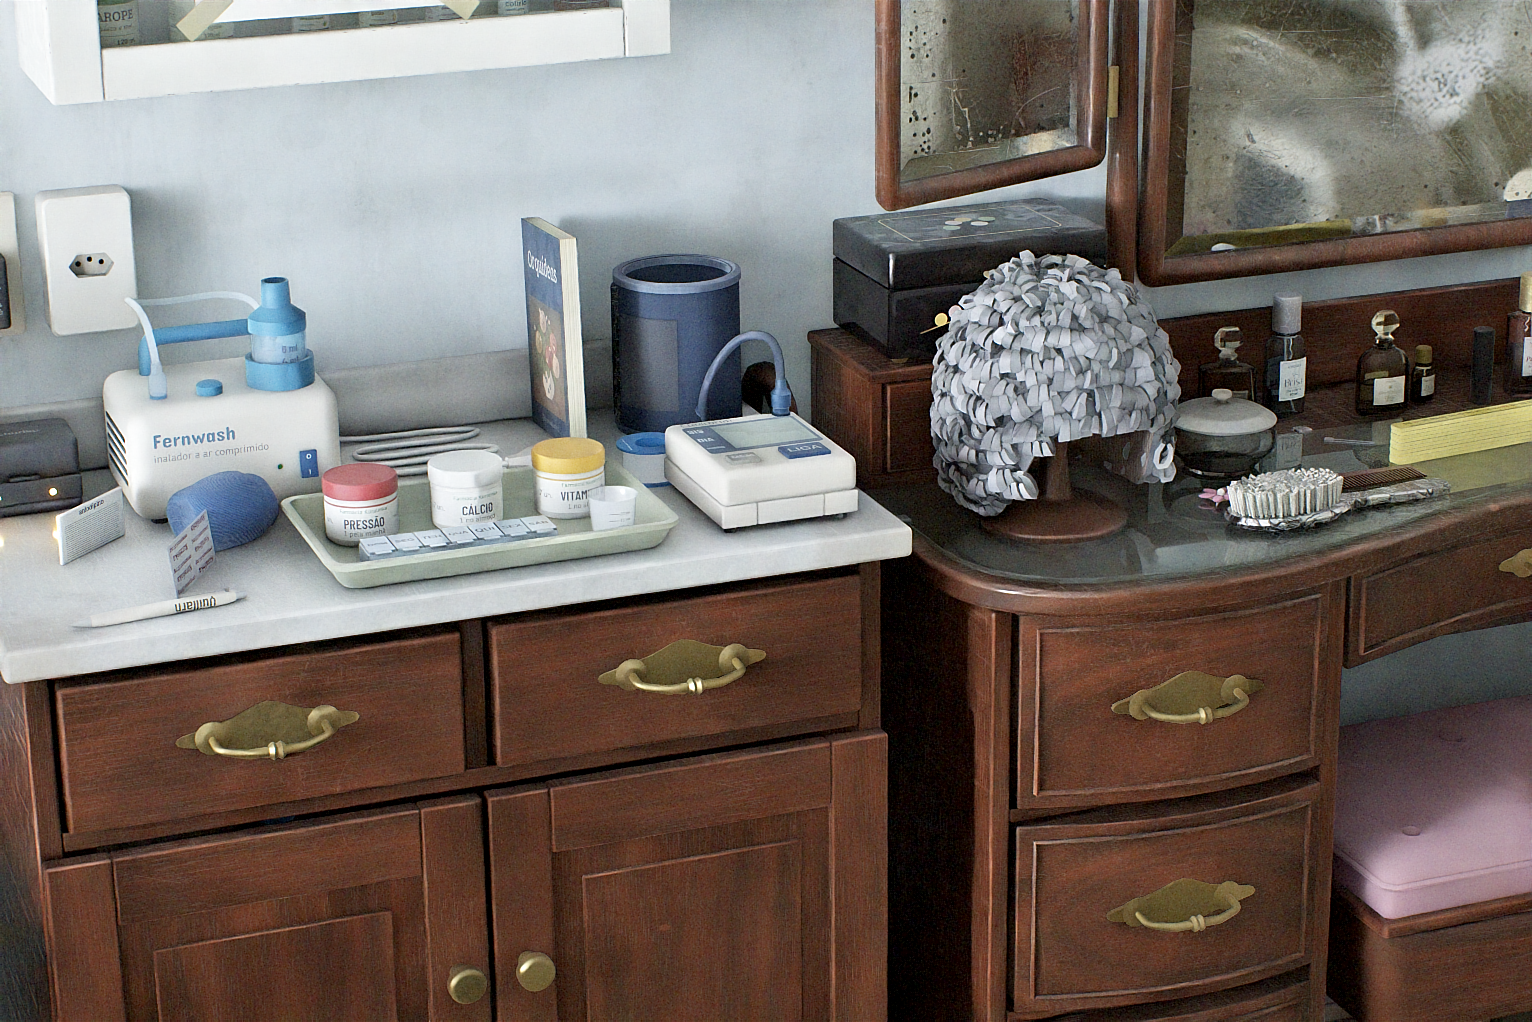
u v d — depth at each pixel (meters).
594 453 2.563
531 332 2.798
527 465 2.686
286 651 2.422
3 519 2.597
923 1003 2.874
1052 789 2.672
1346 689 3.279
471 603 2.436
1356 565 2.684
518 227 2.807
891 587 2.819
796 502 2.550
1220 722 2.685
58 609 2.401
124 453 2.576
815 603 2.560
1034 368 2.603
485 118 2.767
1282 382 3.002
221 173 2.698
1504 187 3.109
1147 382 2.623
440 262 2.791
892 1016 2.951
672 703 2.540
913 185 2.775
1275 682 2.698
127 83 2.478
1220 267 3.008
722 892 2.607
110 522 2.538
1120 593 2.598
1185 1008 2.775
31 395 2.696
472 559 2.450
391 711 2.455
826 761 2.602
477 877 2.520
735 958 2.630
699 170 2.852
